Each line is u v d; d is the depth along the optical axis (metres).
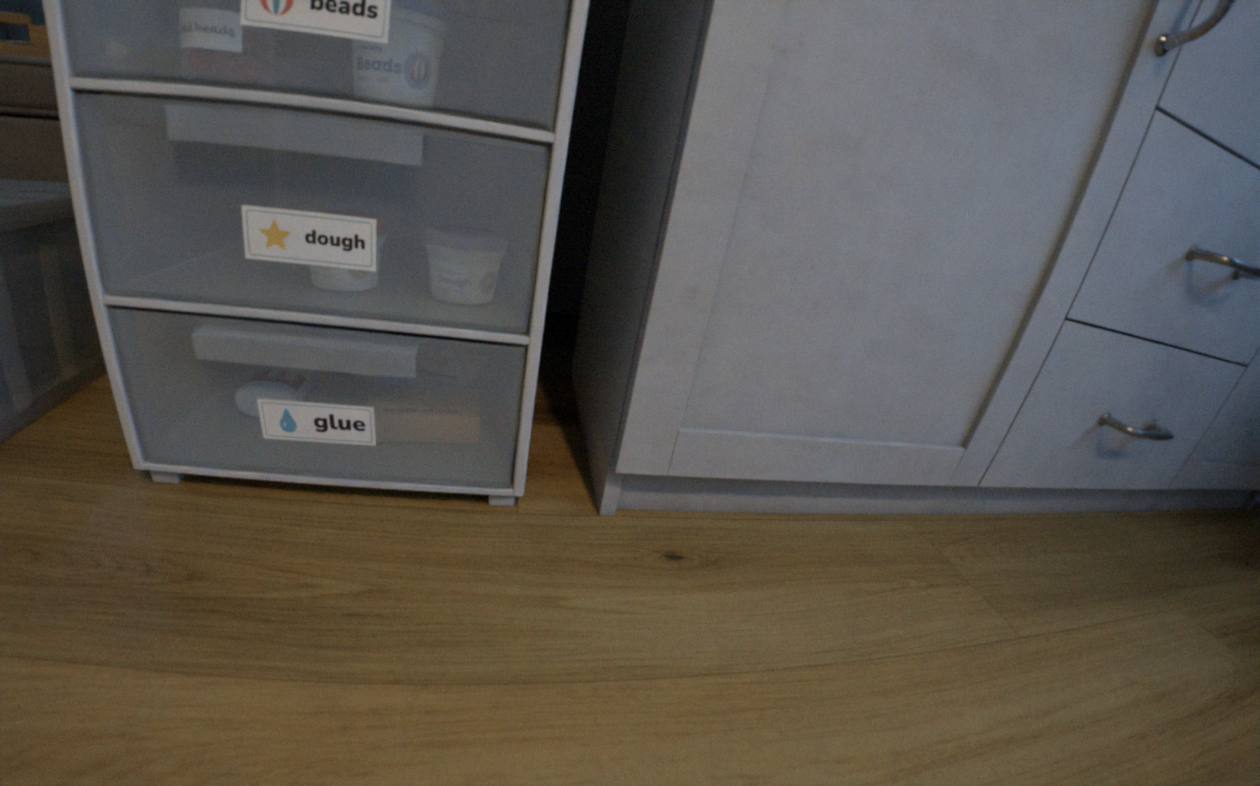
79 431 0.470
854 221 0.412
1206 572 0.603
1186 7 0.357
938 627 0.447
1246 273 0.497
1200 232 0.473
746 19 0.324
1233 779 0.318
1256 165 0.448
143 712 0.254
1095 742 0.341
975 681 0.390
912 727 0.344
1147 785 0.308
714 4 0.317
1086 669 0.414
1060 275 0.464
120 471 0.433
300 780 0.248
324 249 0.363
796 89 0.357
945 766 0.316
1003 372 0.511
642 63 0.520
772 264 0.418
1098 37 0.367
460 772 0.273
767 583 0.471
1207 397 0.608
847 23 0.340
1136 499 0.738
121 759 0.229
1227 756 0.336
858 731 0.337
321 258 0.365
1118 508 0.736
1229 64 0.387
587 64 0.721
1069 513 0.706
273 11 0.288
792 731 0.332
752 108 0.352
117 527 0.373
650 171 0.442
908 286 0.449
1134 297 0.496
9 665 0.252
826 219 0.408
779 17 0.326
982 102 0.381
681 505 0.552
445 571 0.416
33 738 0.224
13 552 0.322
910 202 0.412
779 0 0.321
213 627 0.319
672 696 0.345
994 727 0.349
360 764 0.264
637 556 0.477
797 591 0.467
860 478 0.539
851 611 0.452
